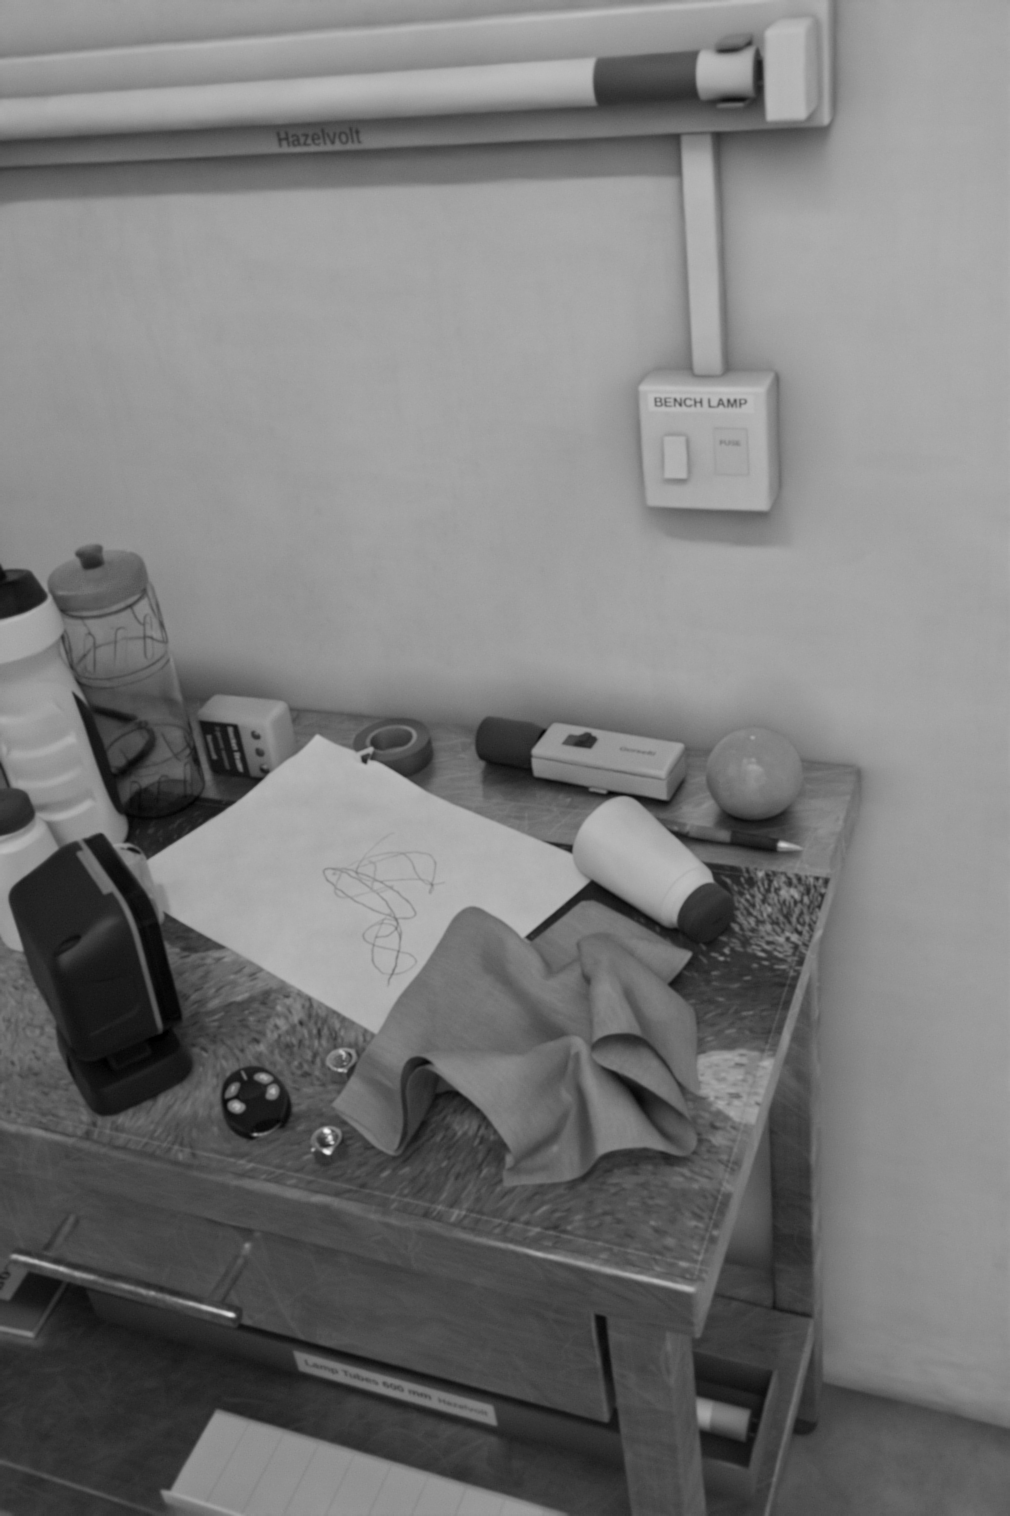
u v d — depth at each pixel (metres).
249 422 1.148
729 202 0.929
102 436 1.206
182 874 1.106
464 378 1.062
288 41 0.949
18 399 1.216
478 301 1.025
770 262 0.941
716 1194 0.804
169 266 1.097
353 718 1.266
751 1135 0.854
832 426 0.985
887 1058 1.277
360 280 1.048
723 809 1.073
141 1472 1.347
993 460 0.960
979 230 0.887
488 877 1.059
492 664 1.194
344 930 1.028
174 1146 0.881
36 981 0.917
